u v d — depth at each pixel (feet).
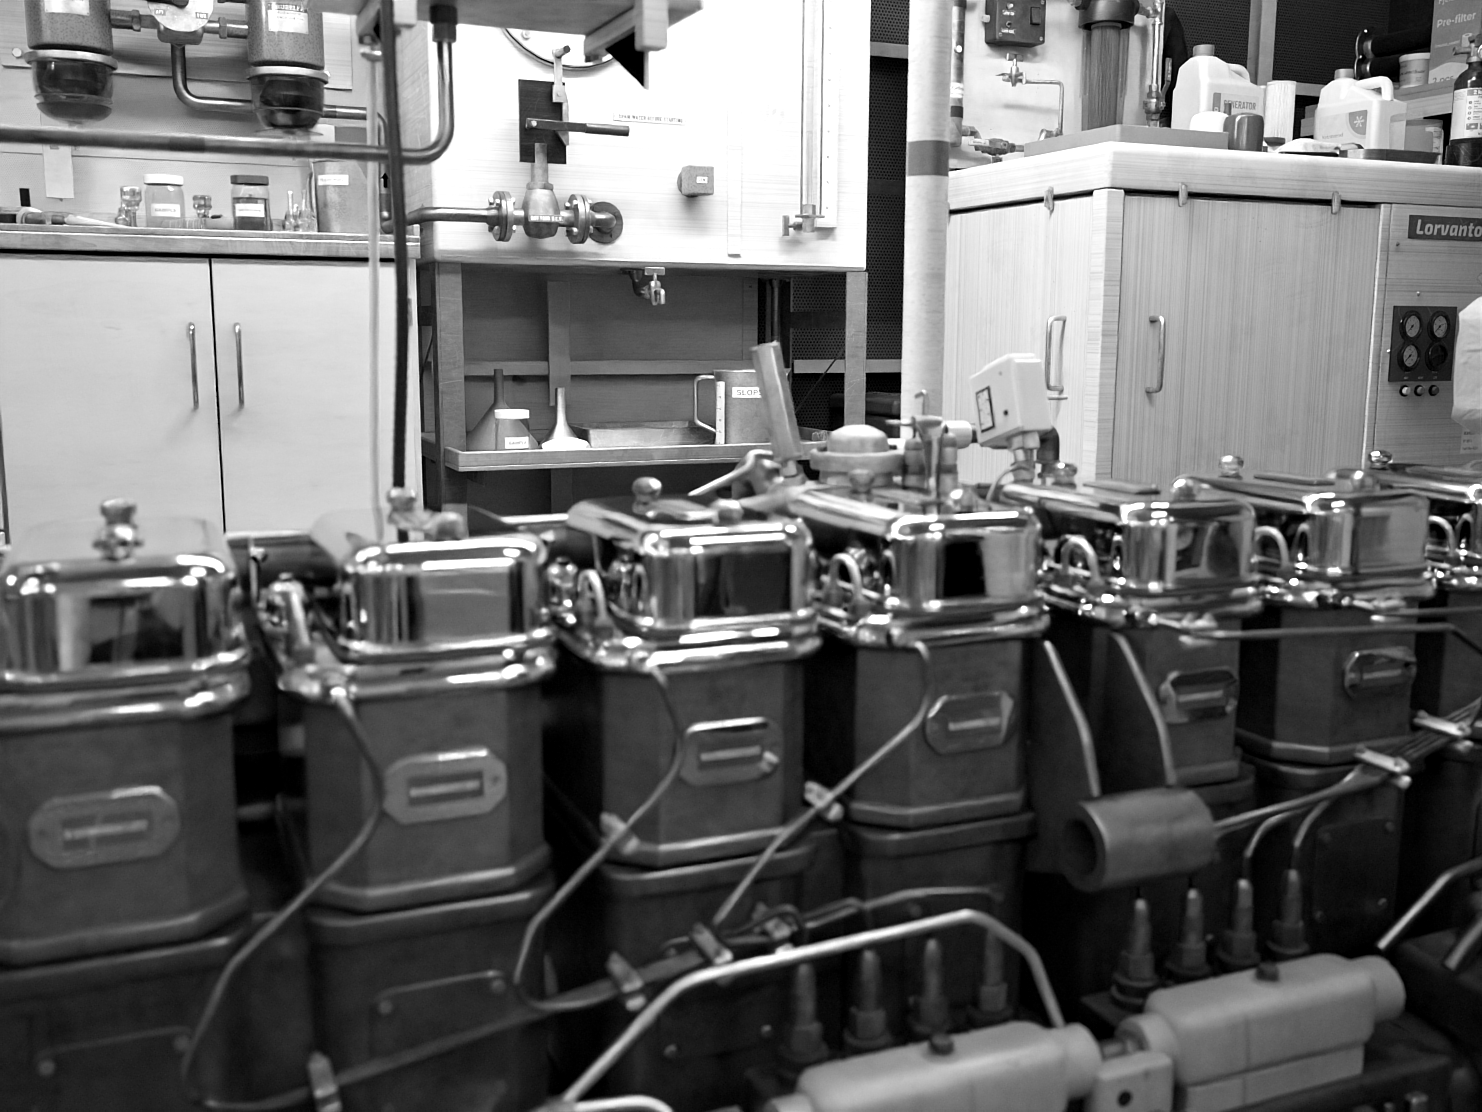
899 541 4.357
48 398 7.756
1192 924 4.423
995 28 10.296
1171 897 4.884
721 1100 4.299
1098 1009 4.375
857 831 4.398
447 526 3.808
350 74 9.841
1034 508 5.176
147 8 9.286
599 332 10.855
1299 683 5.052
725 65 9.390
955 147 10.481
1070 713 4.376
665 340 11.075
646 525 4.134
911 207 6.553
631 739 4.040
